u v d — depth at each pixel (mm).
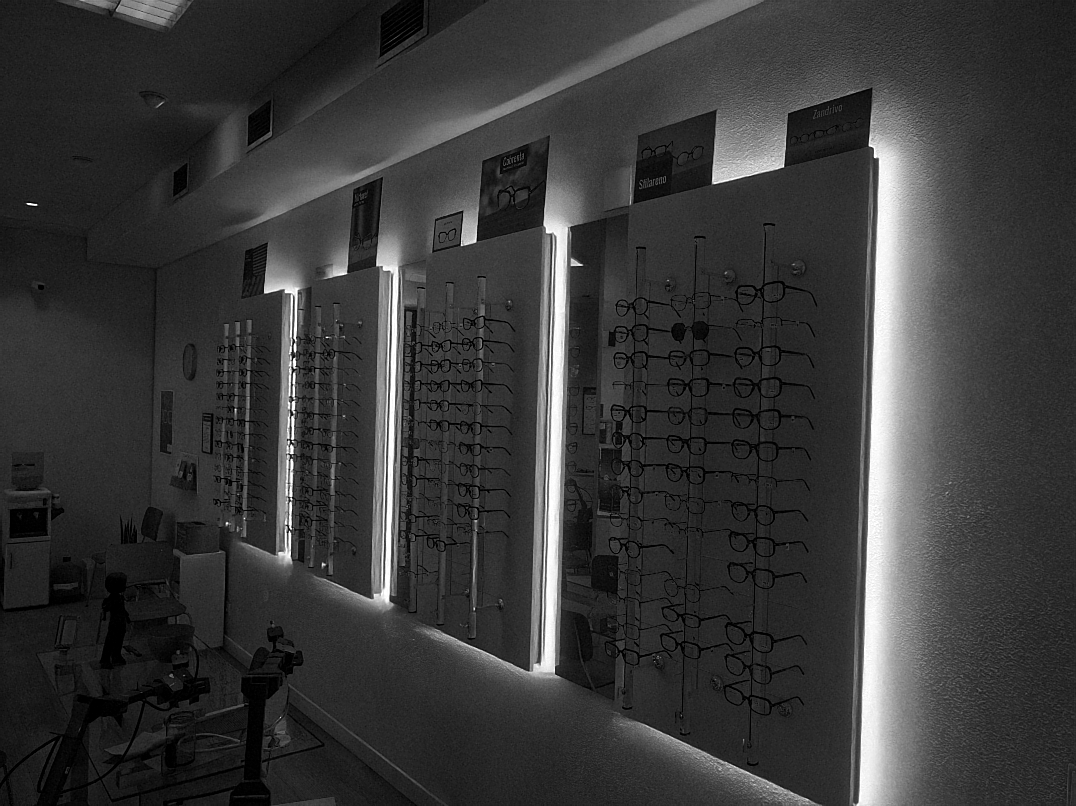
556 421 2899
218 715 2687
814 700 1971
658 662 2358
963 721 1783
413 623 3667
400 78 2845
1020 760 1692
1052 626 1650
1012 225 1722
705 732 2232
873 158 1894
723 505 2198
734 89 2305
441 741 3463
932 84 1862
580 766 2766
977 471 1769
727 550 2184
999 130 1746
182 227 5540
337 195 4387
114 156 4835
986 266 1762
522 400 2911
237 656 5472
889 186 1938
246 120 3836
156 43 3244
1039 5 1689
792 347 2037
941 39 1847
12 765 3858
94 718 2025
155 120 4169
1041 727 1662
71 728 2005
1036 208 1687
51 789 1941
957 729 1792
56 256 6934
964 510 1789
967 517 1784
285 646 2439
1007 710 1713
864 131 1905
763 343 1936
